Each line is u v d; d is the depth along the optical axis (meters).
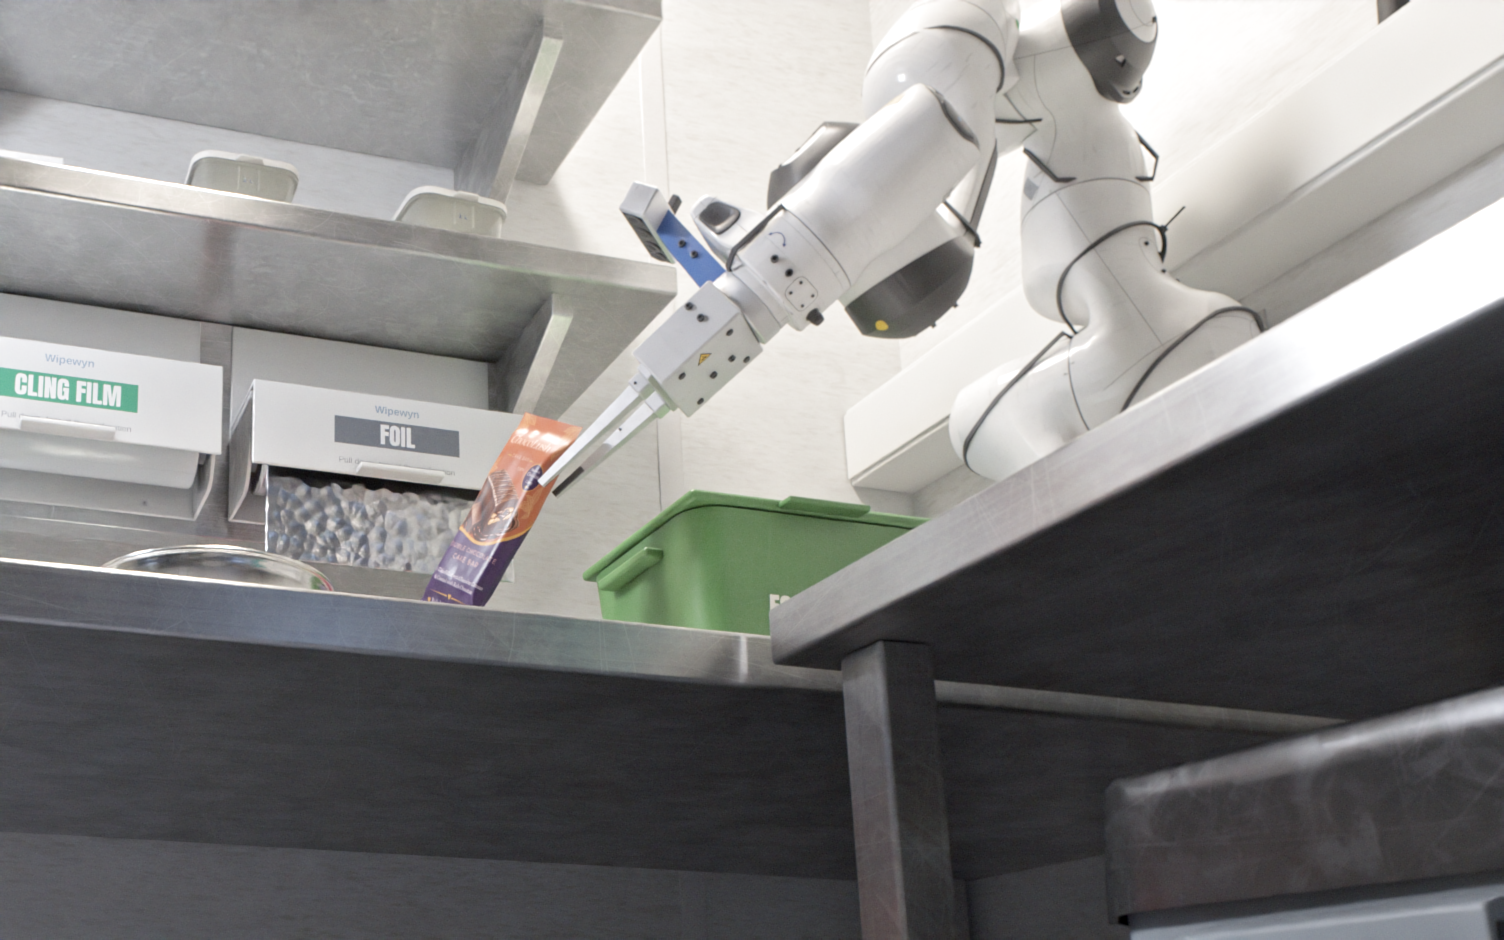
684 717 1.010
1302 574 0.755
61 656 0.891
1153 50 1.280
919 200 1.035
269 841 1.526
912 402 1.736
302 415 1.408
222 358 1.532
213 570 1.018
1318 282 1.333
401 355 1.580
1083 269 1.284
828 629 0.869
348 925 1.567
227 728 1.060
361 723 1.040
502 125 1.643
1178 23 1.507
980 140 1.206
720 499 1.194
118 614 0.842
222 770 1.197
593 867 1.653
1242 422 0.599
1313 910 0.635
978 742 1.066
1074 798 1.252
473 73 1.631
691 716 1.007
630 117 1.889
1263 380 0.590
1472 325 0.515
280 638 0.864
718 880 1.689
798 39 1.988
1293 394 0.577
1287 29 1.381
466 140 1.745
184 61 1.619
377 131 1.731
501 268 1.433
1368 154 1.195
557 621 0.912
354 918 1.571
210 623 0.855
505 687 0.943
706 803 1.298
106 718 1.037
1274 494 0.658
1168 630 0.846
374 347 1.574
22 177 1.322
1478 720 0.567
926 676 0.870
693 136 1.908
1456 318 0.516
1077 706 0.998
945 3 1.231
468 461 1.443
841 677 0.956
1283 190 1.265
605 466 1.769
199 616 0.854
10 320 1.476
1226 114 1.442
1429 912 0.562
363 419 1.423
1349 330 0.555
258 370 1.534
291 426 1.403
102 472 1.399
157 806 1.350
